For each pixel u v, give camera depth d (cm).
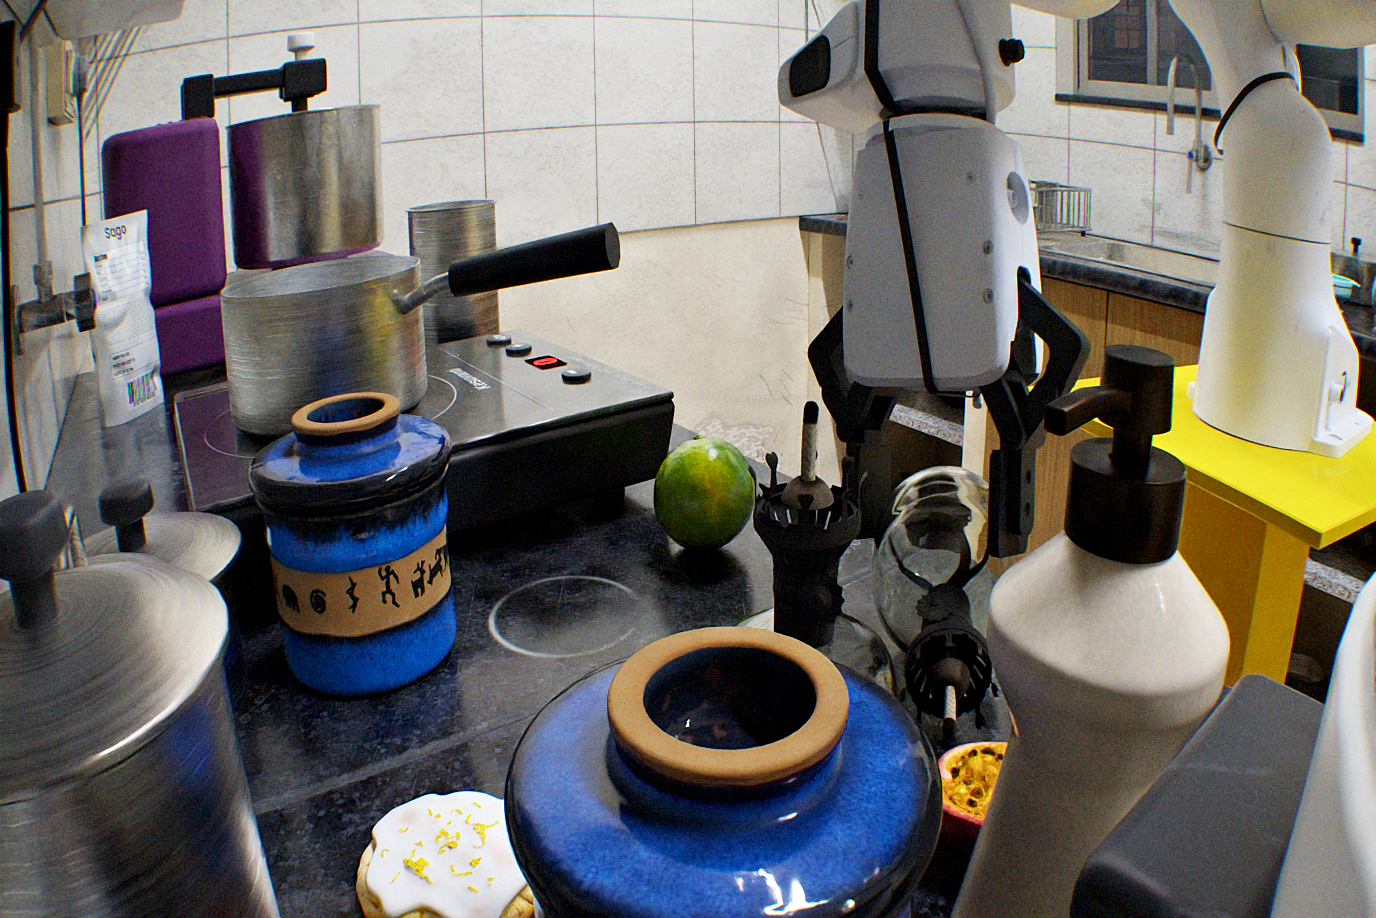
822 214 261.9
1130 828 12.6
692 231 237.3
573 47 205.6
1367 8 49.3
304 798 35.9
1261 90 59.6
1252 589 66.4
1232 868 11.3
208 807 13.8
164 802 12.6
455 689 44.1
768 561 56.6
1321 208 58.9
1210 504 70.8
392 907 28.8
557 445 60.1
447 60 188.5
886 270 43.3
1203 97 209.1
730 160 238.7
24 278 68.9
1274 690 15.3
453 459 56.0
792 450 273.6
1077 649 18.8
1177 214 213.6
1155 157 216.2
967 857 32.5
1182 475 18.9
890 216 43.0
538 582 54.6
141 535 38.7
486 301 88.0
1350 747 7.9
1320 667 183.1
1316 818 8.5
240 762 15.6
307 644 42.2
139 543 38.6
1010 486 40.0
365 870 30.8
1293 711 14.6
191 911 13.1
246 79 108.4
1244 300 64.1
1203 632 18.5
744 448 262.1
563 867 18.6
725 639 23.8
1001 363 39.3
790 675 22.9
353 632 42.0
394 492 41.0
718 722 23.8
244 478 51.2
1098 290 181.3
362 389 57.6
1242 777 13.2
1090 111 231.3
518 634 49.1
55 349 89.7
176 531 40.8
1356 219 167.9
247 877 15.0
